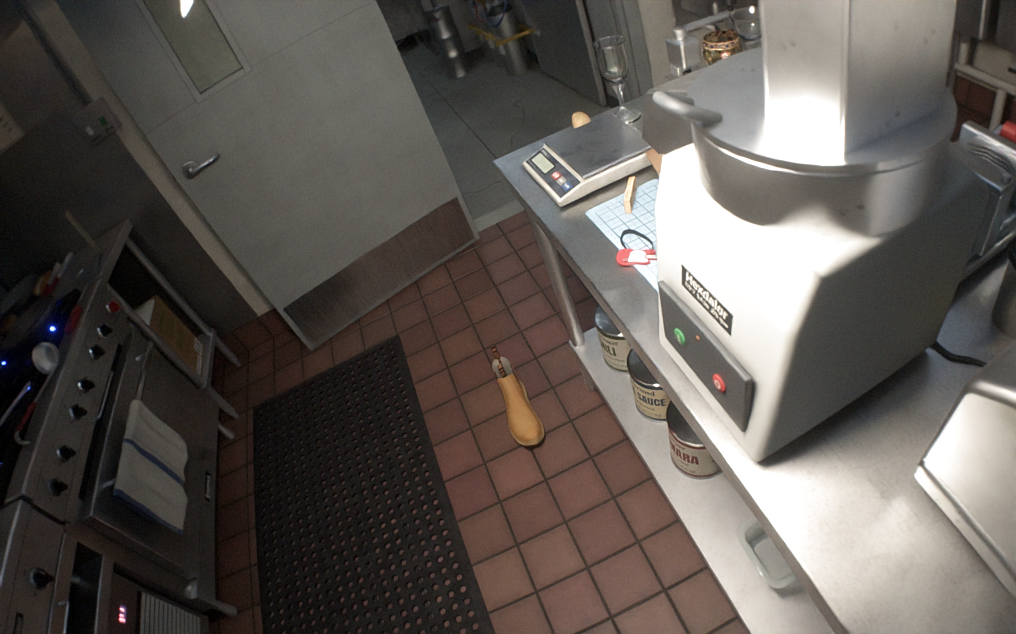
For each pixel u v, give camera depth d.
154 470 1.385
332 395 2.165
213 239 2.179
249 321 2.492
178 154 1.693
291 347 2.492
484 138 3.342
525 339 2.062
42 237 1.856
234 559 1.751
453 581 1.476
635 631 1.239
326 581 1.595
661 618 1.241
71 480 1.129
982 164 0.539
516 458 1.716
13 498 0.945
